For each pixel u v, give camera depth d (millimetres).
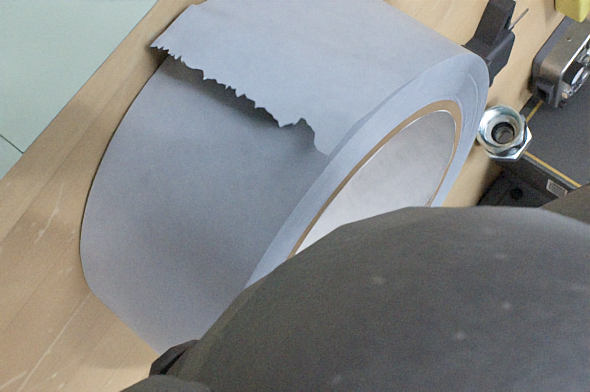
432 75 162
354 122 140
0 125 90
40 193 156
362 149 154
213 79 157
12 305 171
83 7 91
